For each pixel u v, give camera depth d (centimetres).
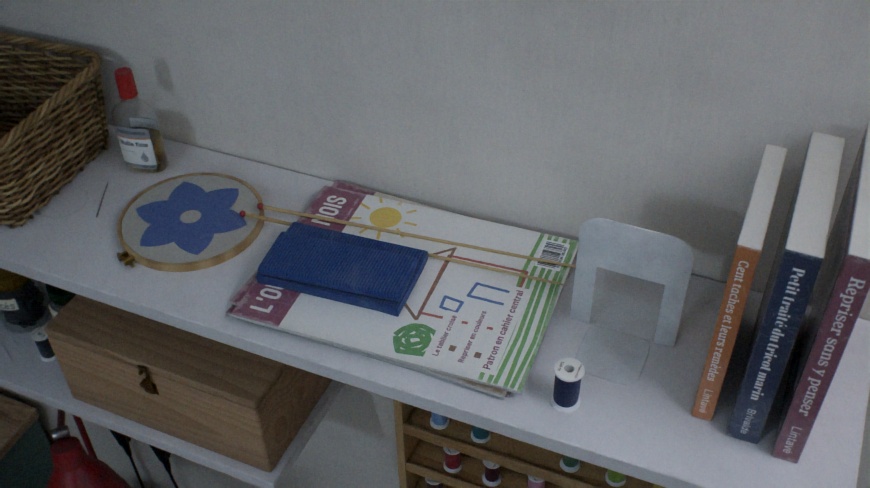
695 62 80.9
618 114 87.4
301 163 108.3
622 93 85.8
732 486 76.9
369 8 90.9
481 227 99.4
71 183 108.2
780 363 73.0
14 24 112.7
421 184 102.9
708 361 77.3
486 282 93.3
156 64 107.4
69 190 107.3
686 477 77.7
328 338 88.2
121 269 97.4
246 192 105.0
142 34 105.2
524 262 95.3
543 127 91.7
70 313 116.2
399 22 90.5
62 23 109.2
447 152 98.6
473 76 91.1
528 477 123.3
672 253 81.1
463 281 93.5
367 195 103.6
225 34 100.3
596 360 87.0
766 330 71.5
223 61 102.9
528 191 97.6
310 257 93.3
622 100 86.3
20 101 115.2
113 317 115.6
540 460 120.1
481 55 89.2
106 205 105.1
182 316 92.3
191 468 170.2
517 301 91.3
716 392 79.2
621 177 91.8
